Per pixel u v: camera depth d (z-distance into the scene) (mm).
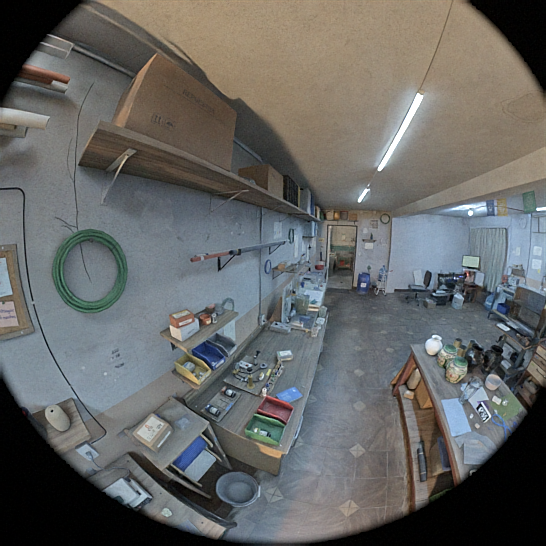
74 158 275
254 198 1162
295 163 1691
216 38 324
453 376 587
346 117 822
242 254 1362
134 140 277
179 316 639
